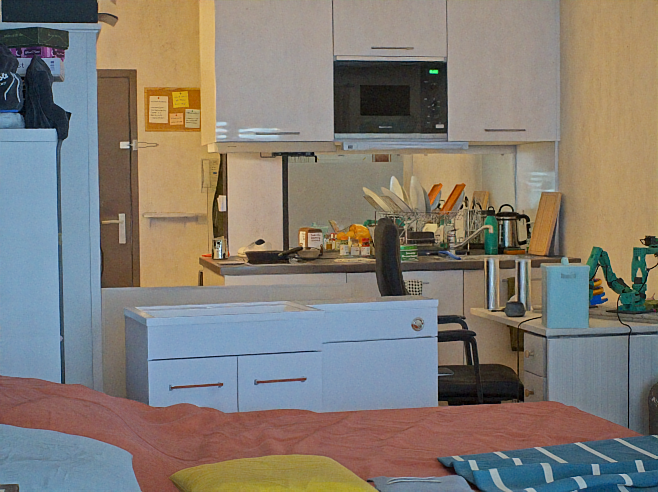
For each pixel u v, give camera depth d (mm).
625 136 5929
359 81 6429
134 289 5715
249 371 4159
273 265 6159
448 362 6353
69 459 2487
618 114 5997
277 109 6347
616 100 6014
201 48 6792
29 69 4004
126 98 8601
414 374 4574
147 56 8622
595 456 3093
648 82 5688
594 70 6249
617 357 4779
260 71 6319
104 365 5584
